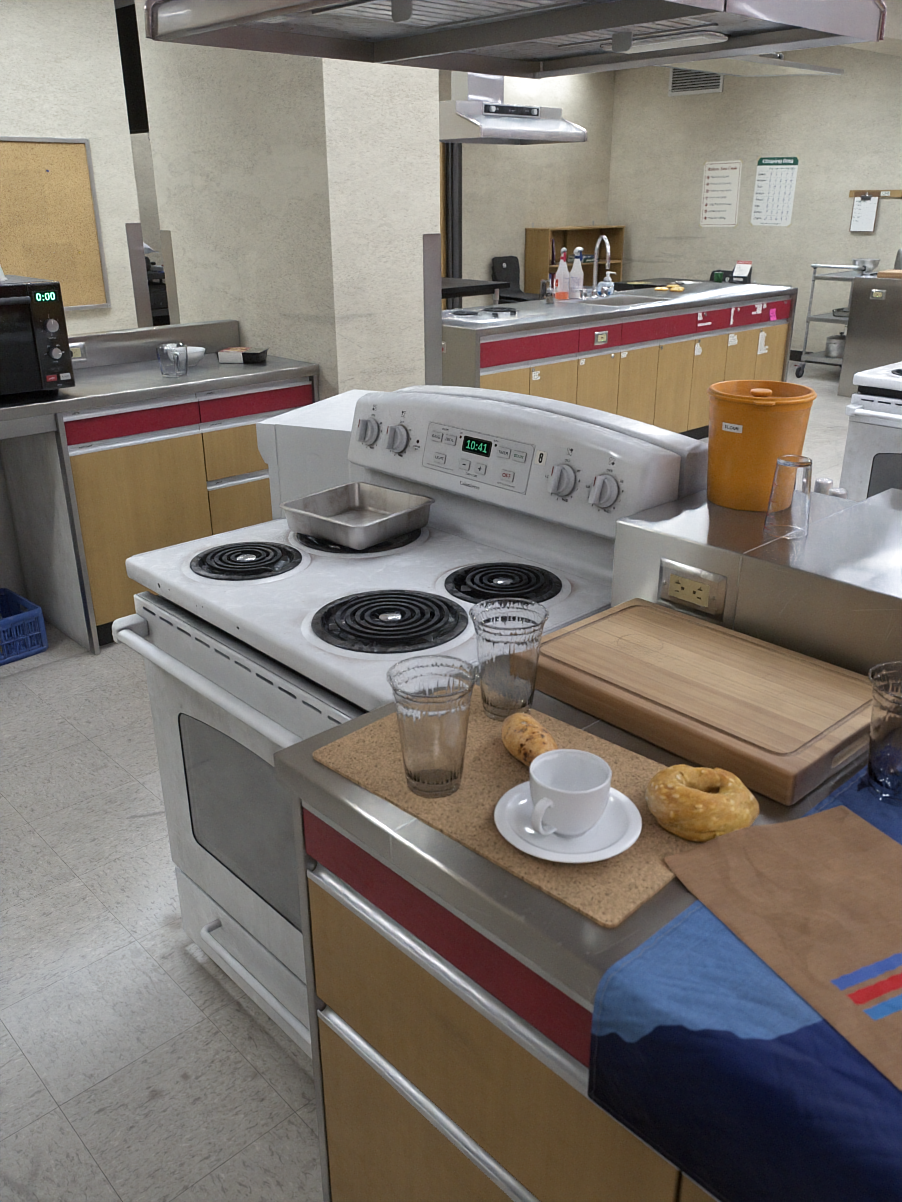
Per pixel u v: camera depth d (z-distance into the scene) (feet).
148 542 11.731
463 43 5.598
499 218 31.740
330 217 11.679
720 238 32.287
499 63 6.821
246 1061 6.179
